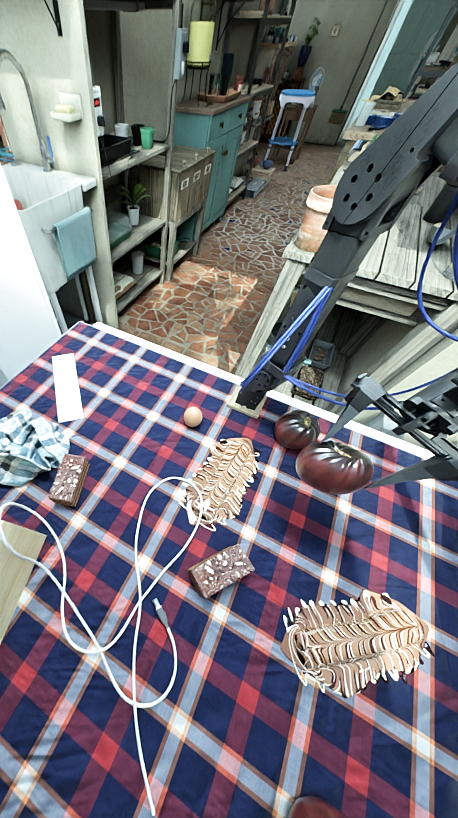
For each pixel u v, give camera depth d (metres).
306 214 0.725
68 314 2.068
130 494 0.478
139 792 0.294
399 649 0.360
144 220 1.888
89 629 0.370
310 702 0.334
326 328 1.592
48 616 0.380
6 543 0.299
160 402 0.592
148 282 2.100
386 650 0.352
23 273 0.745
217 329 1.979
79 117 1.027
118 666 0.351
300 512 0.462
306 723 0.324
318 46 4.204
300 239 0.770
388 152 0.220
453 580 0.407
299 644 0.356
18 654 0.357
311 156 4.485
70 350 0.683
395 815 0.287
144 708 0.330
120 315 2.064
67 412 0.575
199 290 2.260
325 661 0.345
